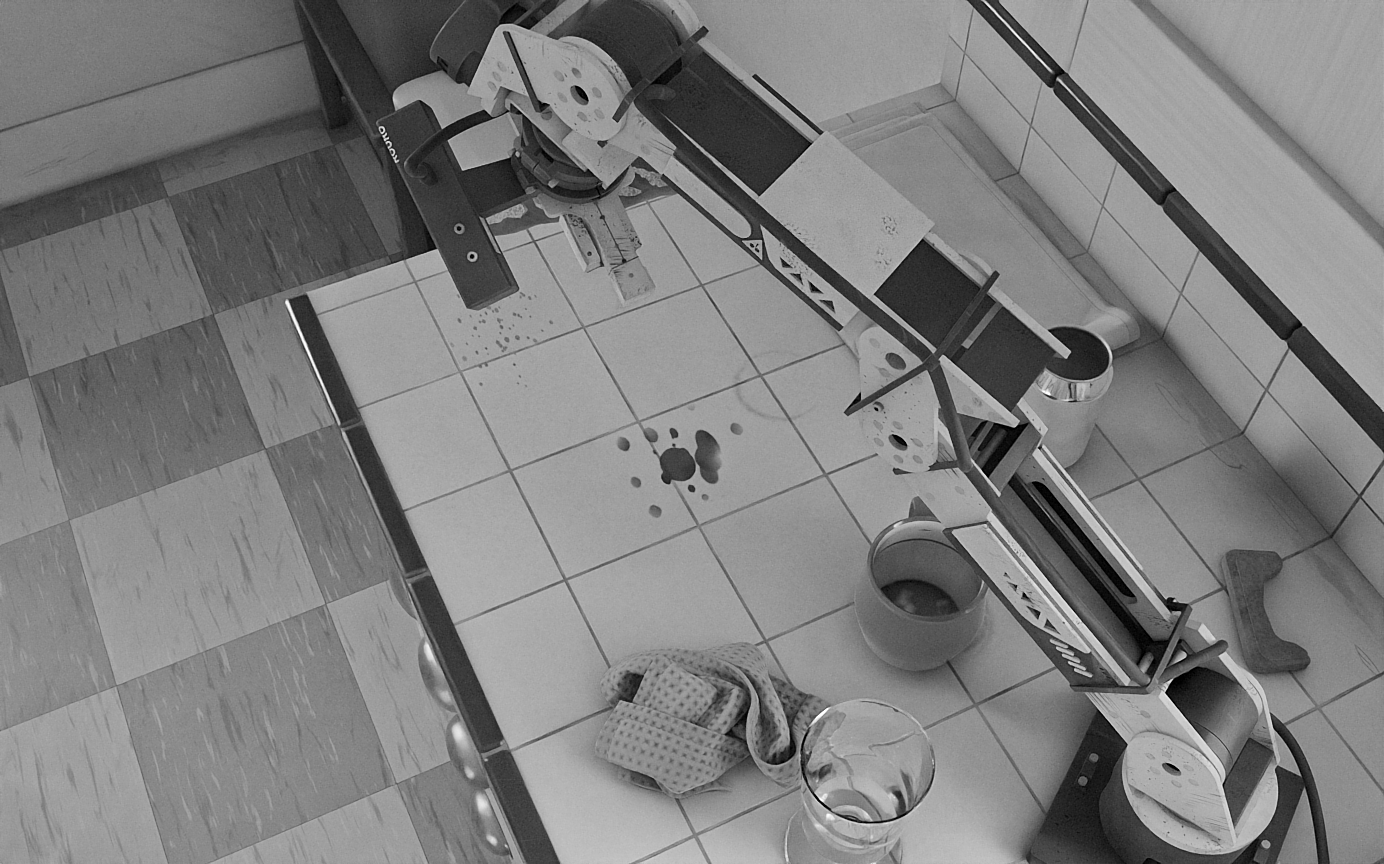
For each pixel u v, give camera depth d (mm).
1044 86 1214
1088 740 971
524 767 974
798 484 1107
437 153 839
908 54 1435
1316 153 537
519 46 731
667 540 1077
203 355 2340
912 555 1034
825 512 1092
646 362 1174
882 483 1108
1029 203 1280
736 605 1046
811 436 1132
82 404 2282
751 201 691
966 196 1276
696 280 1225
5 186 2496
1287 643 1016
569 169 792
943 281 732
